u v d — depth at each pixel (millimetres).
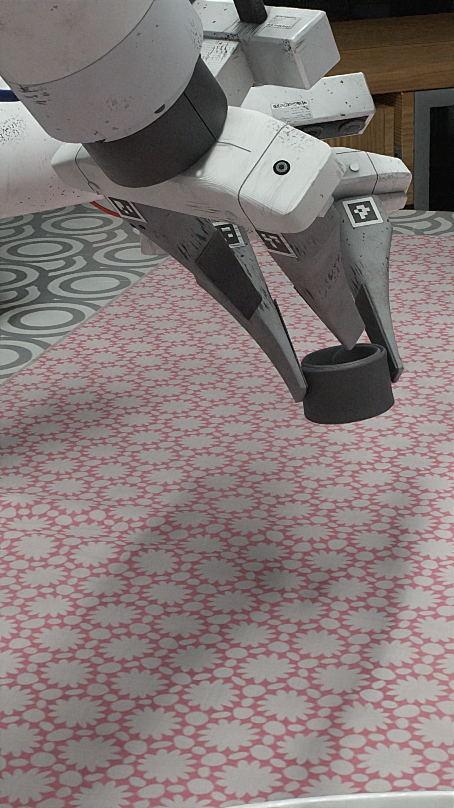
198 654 766
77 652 773
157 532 901
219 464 996
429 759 672
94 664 761
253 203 603
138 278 1427
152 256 1500
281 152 609
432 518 906
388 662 751
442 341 1215
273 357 777
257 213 605
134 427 1064
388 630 781
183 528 902
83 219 1657
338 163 609
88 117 582
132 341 1246
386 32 2270
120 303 1349
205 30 653
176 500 945
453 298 1324
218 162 613
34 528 912
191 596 825
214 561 858
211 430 1053
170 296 1364
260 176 606
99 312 1326
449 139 6475
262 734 696
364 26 2350
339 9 4886
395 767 667
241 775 666
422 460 989
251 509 928
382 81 1951
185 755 682
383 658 755
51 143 892
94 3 548
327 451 1010
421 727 696
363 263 799
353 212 814
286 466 988
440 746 681
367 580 834
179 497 949
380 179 825
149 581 843
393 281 1381
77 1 544
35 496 953
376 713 709
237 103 652
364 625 787
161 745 691
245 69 648
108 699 729
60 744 695
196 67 607
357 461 992
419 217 1606
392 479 962
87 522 918
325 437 1033
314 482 962
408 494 939
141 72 573
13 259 1510
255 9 635
